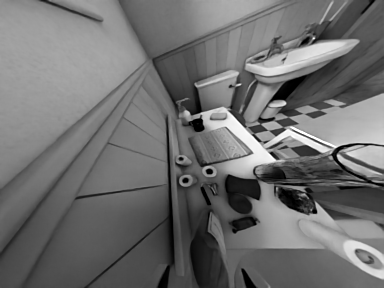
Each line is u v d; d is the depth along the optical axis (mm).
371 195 471
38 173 62
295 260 478
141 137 206
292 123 1112
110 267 87
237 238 196
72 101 114
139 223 129
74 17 163
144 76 358
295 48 658
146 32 543
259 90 904
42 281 56
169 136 365
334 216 324
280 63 705
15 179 61
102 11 263
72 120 108
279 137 366
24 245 53
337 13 573
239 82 914
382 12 494
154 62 669
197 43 608
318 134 268
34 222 58
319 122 289
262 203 219
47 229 61
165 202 204
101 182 103
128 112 193
